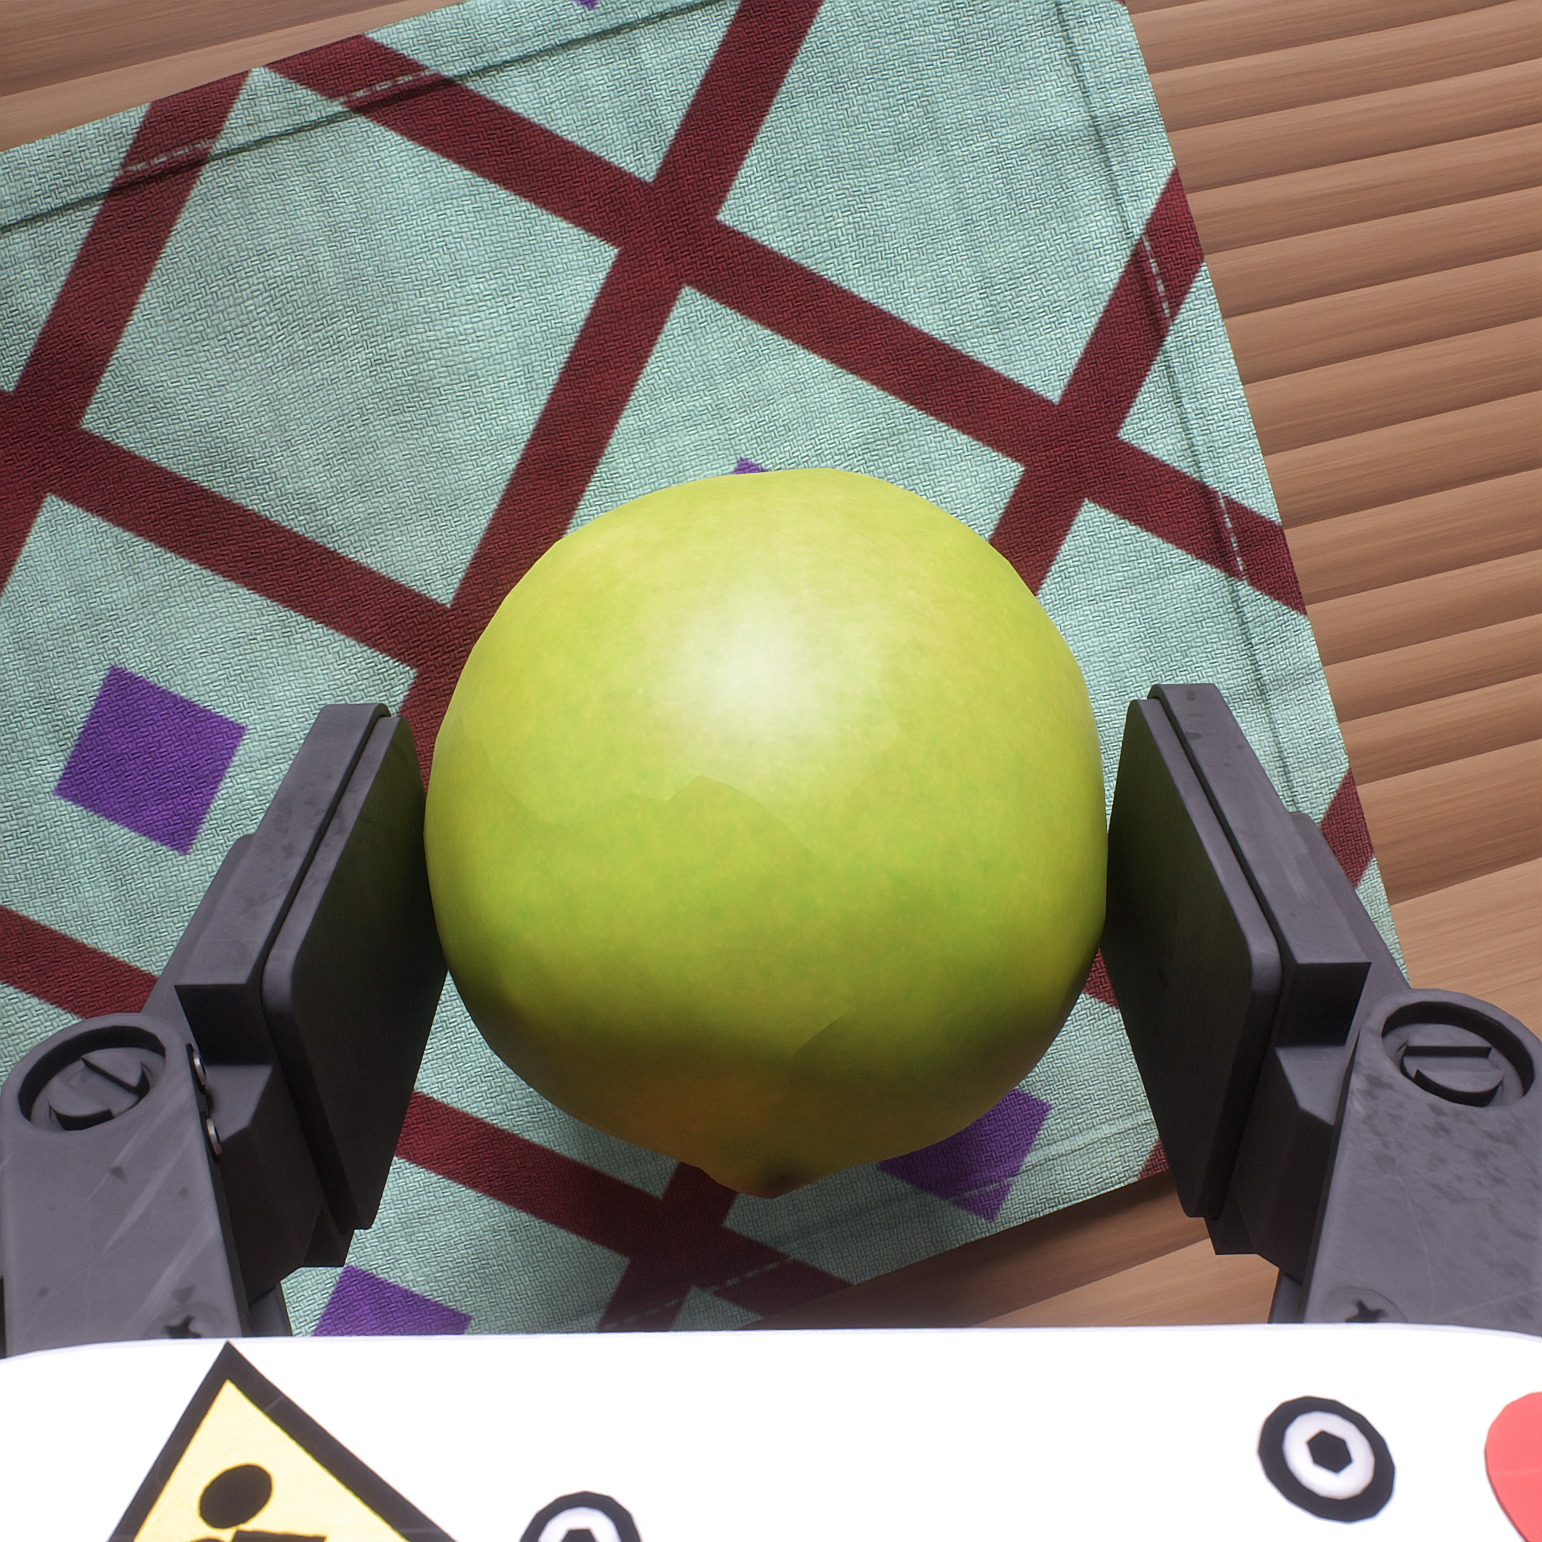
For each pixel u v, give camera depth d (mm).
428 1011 127
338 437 159
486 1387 60
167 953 163
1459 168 172
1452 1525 52
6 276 154
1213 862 99
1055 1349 61
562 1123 169
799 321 162
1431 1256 71
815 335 163
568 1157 170
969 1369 60
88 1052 90
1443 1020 88
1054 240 164
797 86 160
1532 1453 55
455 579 162
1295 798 173
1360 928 102
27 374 155
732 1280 173
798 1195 173
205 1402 59
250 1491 55
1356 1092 81
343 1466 56
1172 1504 53
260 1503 55
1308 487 174
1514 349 174
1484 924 182
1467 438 175
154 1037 90
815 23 159
